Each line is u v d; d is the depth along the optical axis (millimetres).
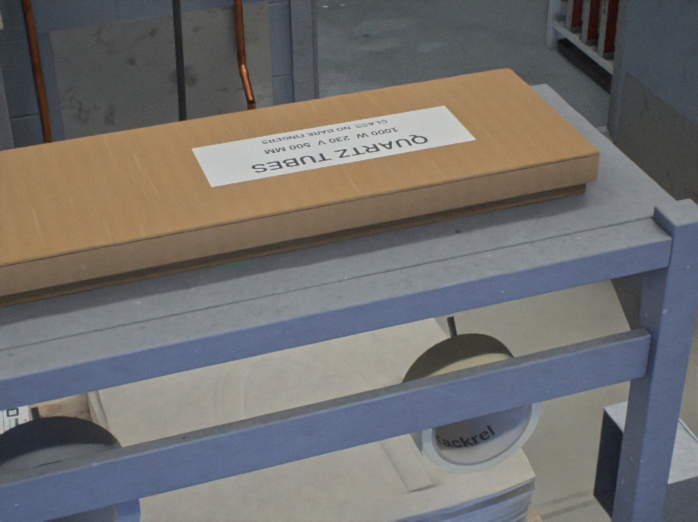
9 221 857
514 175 913
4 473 848
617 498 1063
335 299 840
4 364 786
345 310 834
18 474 835
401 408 907
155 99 3279
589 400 2870
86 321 823
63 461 845
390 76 4305
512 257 879
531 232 905
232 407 1319
